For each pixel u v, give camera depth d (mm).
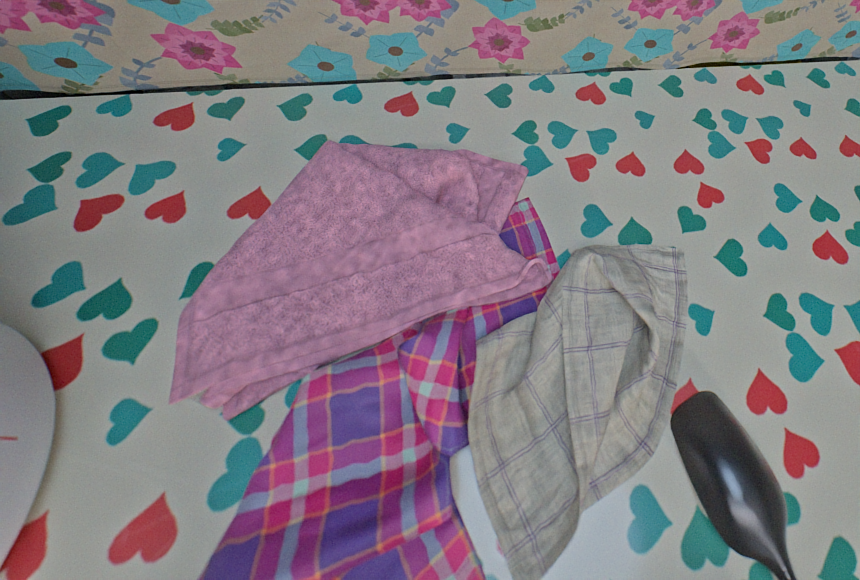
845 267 473
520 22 510
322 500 300
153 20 430
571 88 576
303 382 326
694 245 466
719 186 515
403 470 321
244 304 359
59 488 300
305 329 354
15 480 276
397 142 494
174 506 302
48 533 287
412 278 388
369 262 392
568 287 398
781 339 420
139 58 462
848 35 649
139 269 385
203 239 407
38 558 280
